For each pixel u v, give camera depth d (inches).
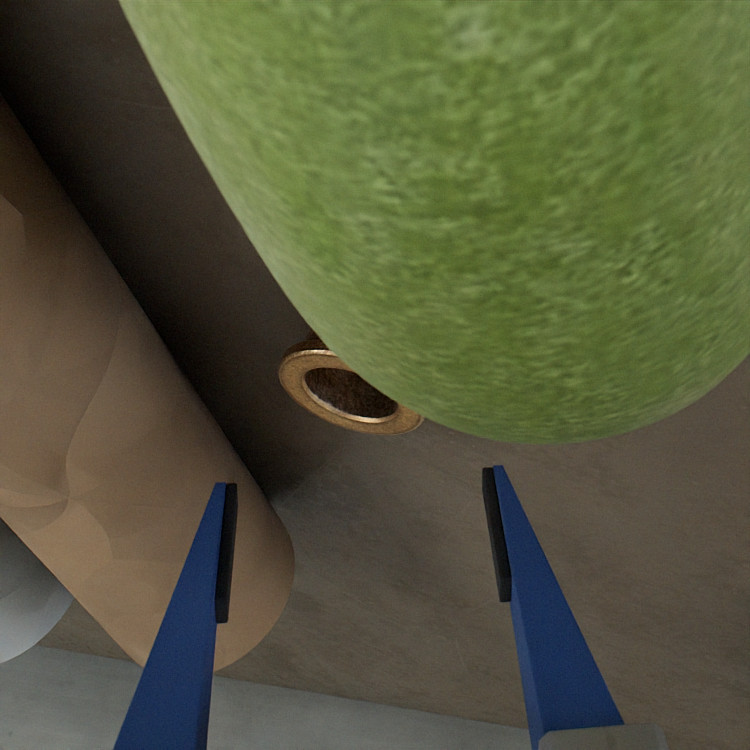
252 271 12.54
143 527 13.08
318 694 21.27
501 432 7.19
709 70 5.43
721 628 15.52
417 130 5.17
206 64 5.31
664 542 14.38
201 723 8.93
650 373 6.75
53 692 22.30
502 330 6.17
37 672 22.58
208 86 5.42
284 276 6.58
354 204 5.54
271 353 13.52
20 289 11.04
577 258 5.81
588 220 5.64
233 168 5.83
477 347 6.30
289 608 18.19
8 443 11.79
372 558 16.42
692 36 5.26
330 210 5.63
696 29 5.25
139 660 14.84
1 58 11.16
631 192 5.62
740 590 14.75
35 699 22.29
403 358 6.57
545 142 5.27
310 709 21.15
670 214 5.83
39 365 11.45
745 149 5.92
